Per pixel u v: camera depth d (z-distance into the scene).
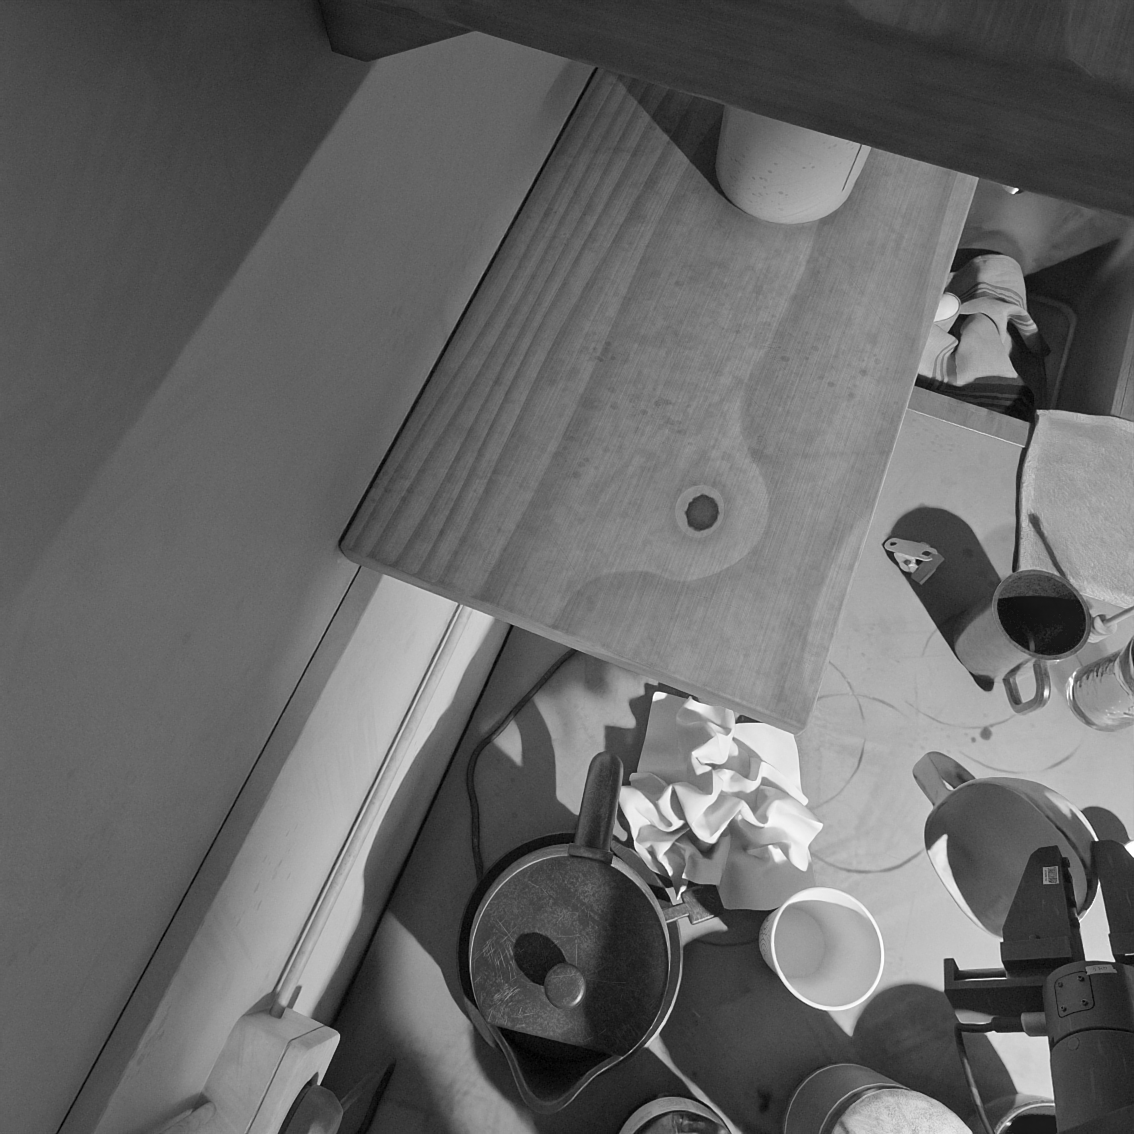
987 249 1.118
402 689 0.554
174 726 0.329
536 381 0.440
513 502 0.416
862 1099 0.581
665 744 0.788
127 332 0.232
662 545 0.408
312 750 0.438
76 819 0.291
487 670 0.803
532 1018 0.515
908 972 0.725
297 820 0.454
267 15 0.240
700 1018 0.712
